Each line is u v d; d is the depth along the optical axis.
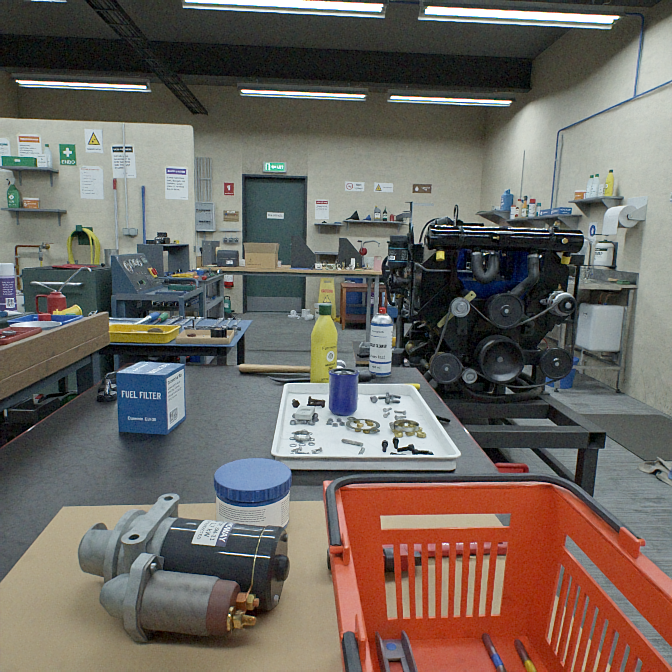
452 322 2.512
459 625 0.528
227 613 0.491
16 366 1.120
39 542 0.682
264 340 6.382
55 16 5.596
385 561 0.631
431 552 0.662
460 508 0.524
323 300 8.281
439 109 8.206
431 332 2.752
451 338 2.525
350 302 8.256
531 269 2.399
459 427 1.162
